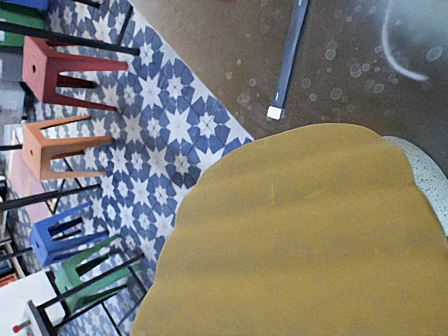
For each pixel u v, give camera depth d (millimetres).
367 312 58
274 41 237
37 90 1490
